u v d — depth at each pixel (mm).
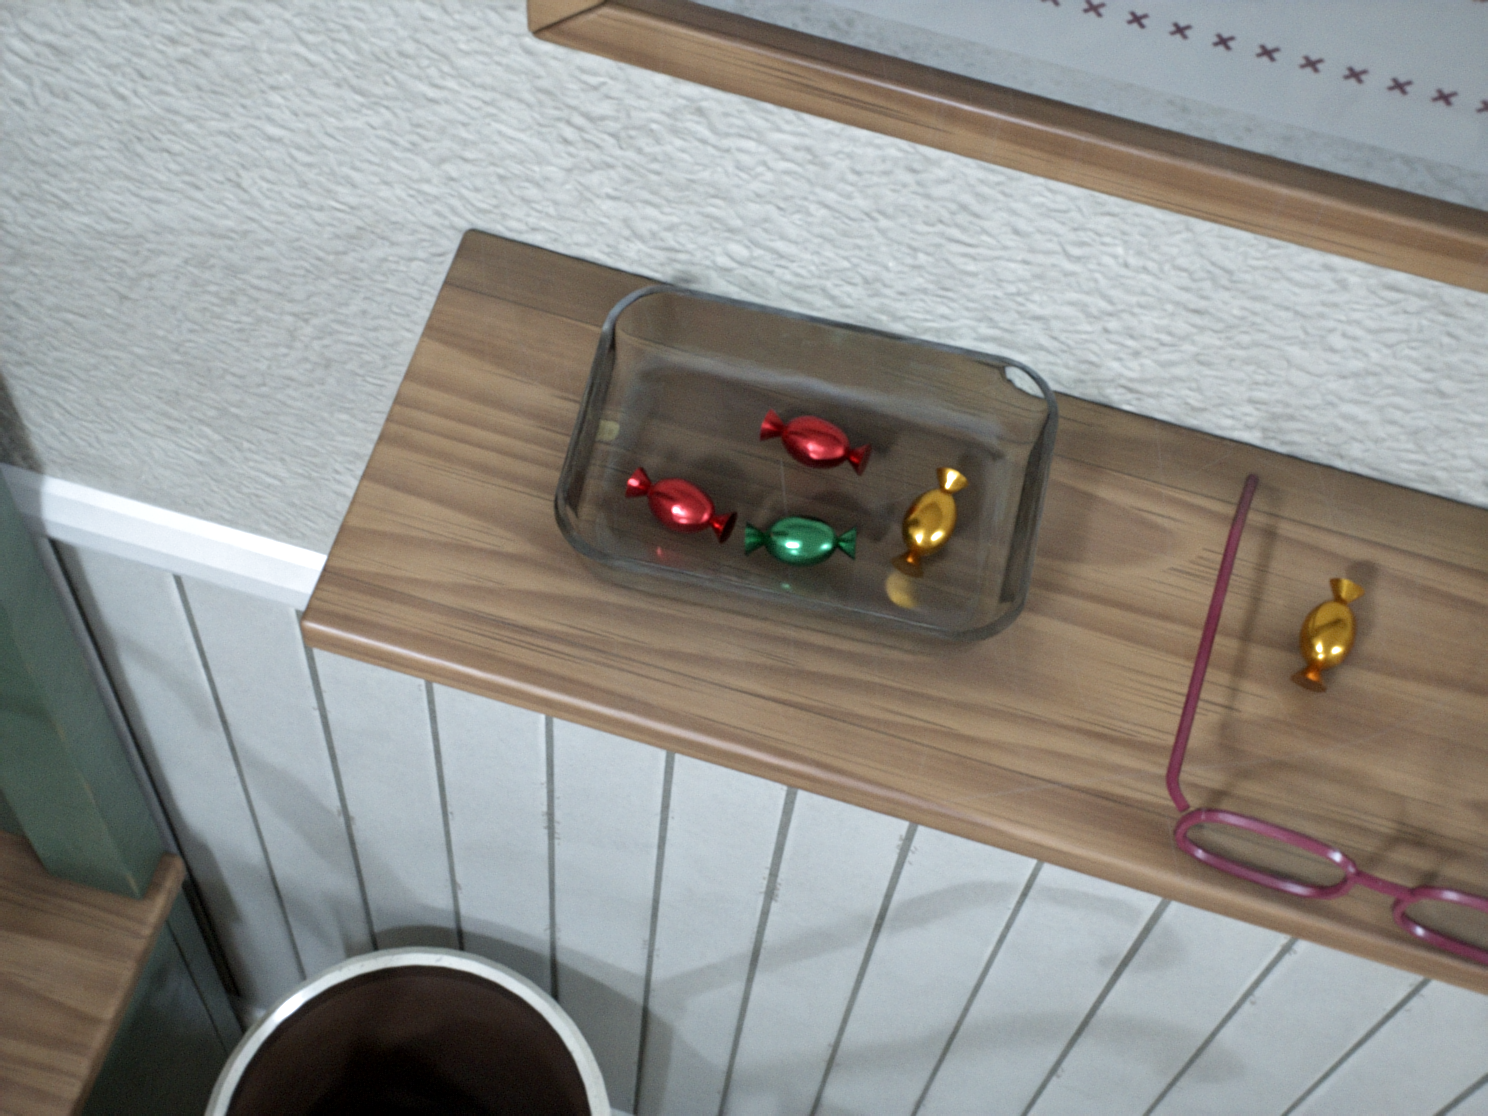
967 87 669
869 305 797
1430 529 792
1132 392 798
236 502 1071
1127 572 777
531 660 748
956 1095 1537
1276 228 675
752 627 758
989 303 777
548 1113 1623
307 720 1286
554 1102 1575
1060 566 776
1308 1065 1304
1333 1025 1243
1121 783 742
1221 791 743
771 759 739
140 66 798
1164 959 1234
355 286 880
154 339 960
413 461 778
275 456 1020
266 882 1560
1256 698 759
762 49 671
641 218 790
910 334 805
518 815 1322
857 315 804
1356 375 756
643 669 749
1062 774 742
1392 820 743
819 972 1409
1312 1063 1299
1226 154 664
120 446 1054
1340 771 749
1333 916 727
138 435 1039
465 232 821
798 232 772
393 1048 1605
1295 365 760
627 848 1318
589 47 691
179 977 1602
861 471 773
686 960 1459
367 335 909
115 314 951
